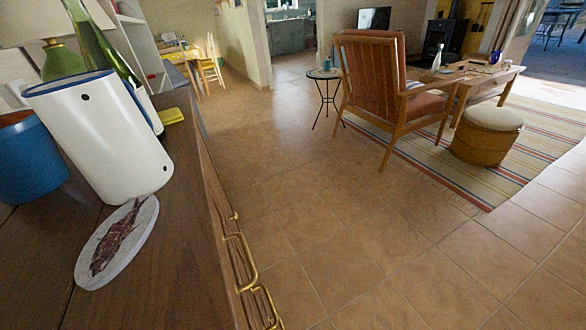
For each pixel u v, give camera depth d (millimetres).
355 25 3511
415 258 1017
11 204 308
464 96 1749
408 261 1008
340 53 1535
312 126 2257
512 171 1406
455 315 802
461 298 848
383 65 1221
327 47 3494
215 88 3908
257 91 3456
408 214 1232
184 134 456
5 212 302
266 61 3183
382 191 1405
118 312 175
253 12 2775
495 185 1323
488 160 1432
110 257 211
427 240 1084
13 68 572
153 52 1419
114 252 216
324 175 1600
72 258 224
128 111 263
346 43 1455
